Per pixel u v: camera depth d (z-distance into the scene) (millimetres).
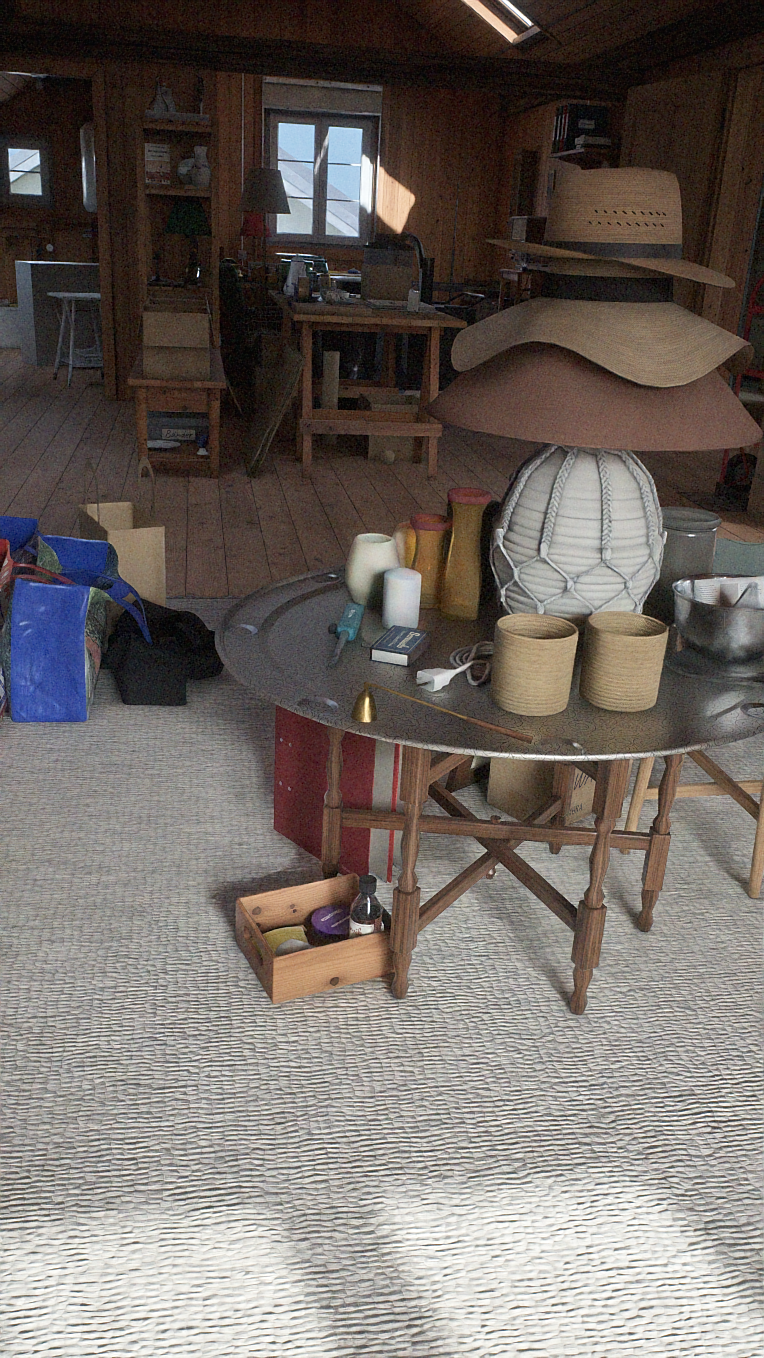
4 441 5791
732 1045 1673
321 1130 1473
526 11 7801
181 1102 1506
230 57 6582
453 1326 1218
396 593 1746
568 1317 1235
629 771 2376
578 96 7000
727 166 5965
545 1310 1242
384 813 1895
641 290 1532
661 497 5345
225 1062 1582
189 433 5469
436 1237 1325
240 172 9938
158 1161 1410
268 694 1470
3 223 9800
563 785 2101
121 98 6617
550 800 2094
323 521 4562
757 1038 1691
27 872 2011
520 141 9633
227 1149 1434
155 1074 1553
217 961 1798
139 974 1756
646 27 6743
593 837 1874
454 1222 1346
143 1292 1237
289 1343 1189
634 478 1654
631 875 2110
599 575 1641
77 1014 1661
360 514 4707
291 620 1791
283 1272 1270
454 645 1722
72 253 9979
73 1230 1307
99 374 8436
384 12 9633
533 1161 1442
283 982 1697
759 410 8492
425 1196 1380
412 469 5665
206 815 2238
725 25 5818
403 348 7555
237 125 9791
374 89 9759
